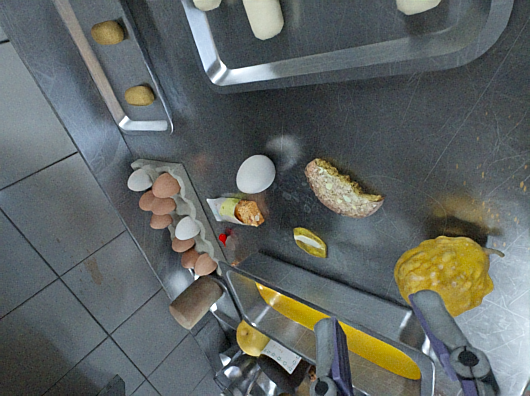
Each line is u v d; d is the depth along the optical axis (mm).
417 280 247
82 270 643
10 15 471
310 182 338
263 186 355
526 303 265
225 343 1011
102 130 602
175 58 385
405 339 325
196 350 943
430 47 196
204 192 537
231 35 304
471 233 262
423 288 245
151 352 816
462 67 202
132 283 736
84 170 610
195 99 406
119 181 646
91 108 580
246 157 405
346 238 367
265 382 783
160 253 756
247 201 457
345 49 240
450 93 214
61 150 573
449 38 190
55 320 621
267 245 498
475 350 109
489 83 197
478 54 178
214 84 337
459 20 187
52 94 530
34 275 578
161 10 354
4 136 508
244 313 568
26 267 566
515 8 171
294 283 432
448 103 219
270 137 355
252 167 348
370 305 371
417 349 299
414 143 250
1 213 524
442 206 265
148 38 398
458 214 260
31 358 601
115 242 686
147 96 443
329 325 154
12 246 544
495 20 165
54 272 606
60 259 607
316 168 321
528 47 177
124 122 561
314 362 481
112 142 620
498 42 184
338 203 326
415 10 179
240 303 554
